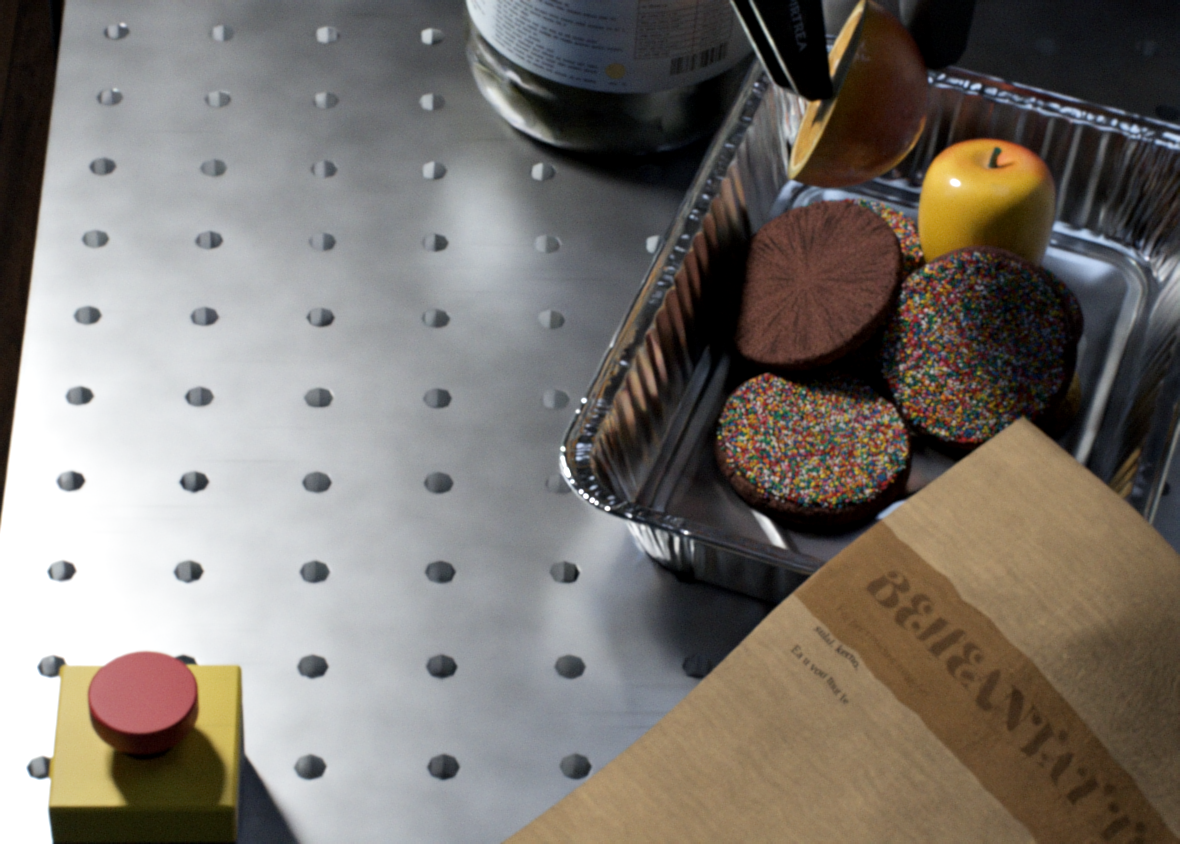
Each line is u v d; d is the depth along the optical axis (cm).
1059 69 148.0
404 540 123.6
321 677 118.2
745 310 131.3
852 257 130.3
